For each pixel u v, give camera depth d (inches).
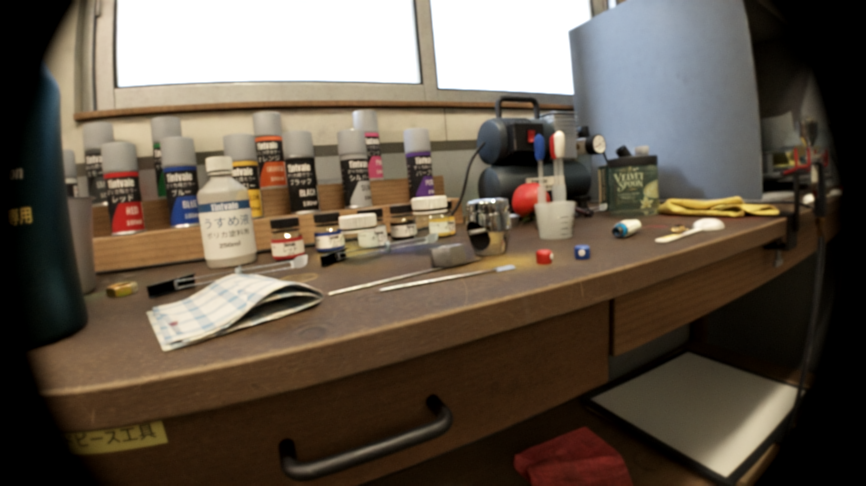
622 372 47.26
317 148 29.57
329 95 31.41
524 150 25.44
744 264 17.08
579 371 12.28
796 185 16.11
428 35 34.73
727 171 24.67
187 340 7.40
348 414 9.01
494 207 13.91
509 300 9.16
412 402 9.73
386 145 31.93
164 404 6.16
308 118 29.14
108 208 19.73
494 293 9.47
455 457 35.02
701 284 15.29
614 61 32.12
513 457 34.12
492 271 11.72
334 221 18.86
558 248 14.70
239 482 7.99
